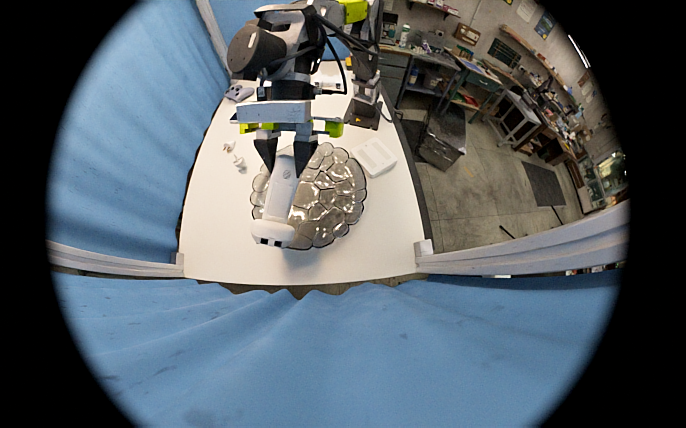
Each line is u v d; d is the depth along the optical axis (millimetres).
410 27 974
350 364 85
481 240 1235
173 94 320
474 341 55
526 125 1236
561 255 56
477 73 942
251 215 433
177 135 398
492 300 118
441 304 174
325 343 122
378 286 330
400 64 1085
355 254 403
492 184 1414
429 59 990
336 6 101
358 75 366
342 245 409
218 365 72
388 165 451
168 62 227
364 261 397
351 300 261
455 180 1416
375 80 367
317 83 568
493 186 1407
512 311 81
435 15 743
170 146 367
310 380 66
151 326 70
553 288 66
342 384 65
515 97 1038
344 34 121
